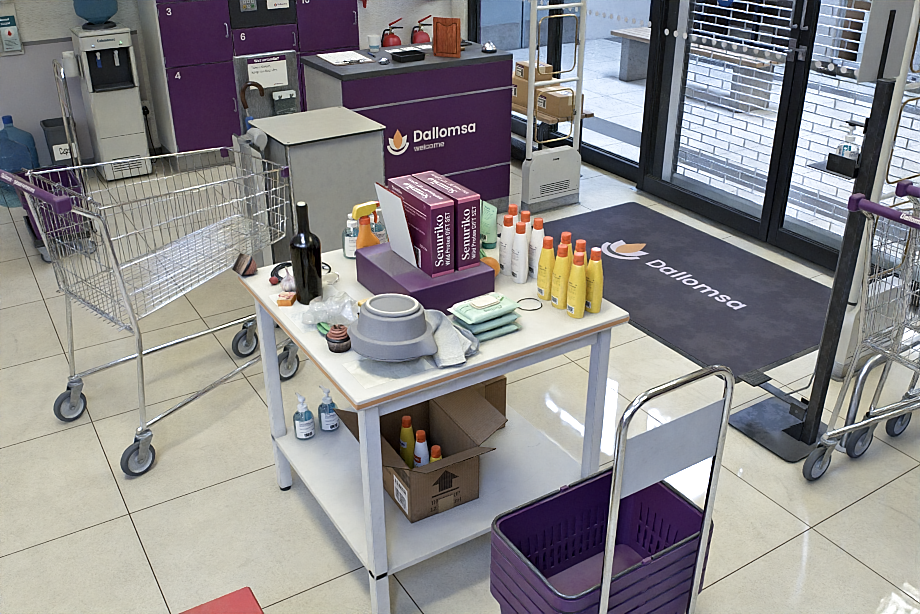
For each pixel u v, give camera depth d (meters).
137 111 5.518
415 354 1.960
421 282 2.203
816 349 3.639
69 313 3.034
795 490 2.811
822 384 2.893
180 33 5.381
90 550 2.561
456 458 2.274
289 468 2.787
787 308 3.968
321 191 3.503
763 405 3.241
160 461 2.955
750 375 3.189
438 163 4.704
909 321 2.738
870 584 2.432
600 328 2.226
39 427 3.132
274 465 2.939
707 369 1.611
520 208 5.154
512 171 5.782
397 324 1.937
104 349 3.647
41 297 4.094
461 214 2.196
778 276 4.281
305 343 2.123
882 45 2.416
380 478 2.059
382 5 6.563
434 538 2.307
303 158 3.402
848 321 3.315
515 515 1.962
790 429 3.057
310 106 4.686
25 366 3.520
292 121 3.627
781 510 2.723
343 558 2.540
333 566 2.511
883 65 2.448
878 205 2.332
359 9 6.476
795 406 3.004
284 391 3.356
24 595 2.395
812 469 2.824
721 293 4.109
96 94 5.342
